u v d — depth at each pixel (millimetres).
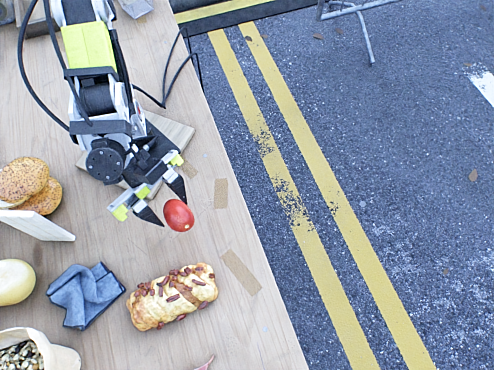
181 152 868
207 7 2329
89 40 603
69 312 688
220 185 830
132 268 744
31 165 755
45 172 757
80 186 833
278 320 694
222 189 825
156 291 676
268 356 665
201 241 769
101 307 703
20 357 581
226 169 850
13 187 728
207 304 709
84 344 678
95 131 583
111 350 673
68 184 836
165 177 701
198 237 773
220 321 694
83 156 854
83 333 687
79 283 701
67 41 600
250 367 657
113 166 582
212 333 684
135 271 741
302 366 657
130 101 707
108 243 769
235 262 747
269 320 694
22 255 759
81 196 821
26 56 1029
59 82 982
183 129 887
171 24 1084
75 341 681
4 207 738
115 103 585
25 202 766
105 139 575
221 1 2393
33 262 752
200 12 2308
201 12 2307
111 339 681
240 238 771
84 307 702
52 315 703
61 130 907
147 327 678
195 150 876
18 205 765
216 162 859
